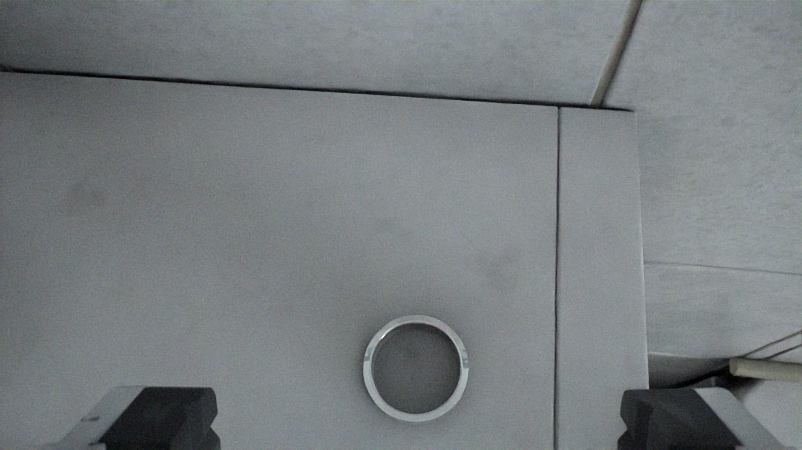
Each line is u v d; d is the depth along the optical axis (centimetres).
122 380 12.0
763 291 24.6
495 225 13.0
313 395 11.7
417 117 14.2
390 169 13.7
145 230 13.4
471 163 13.6
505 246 12.8
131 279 12.9
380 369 11.8
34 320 12.6
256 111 14.5
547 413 11.4
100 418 8.2
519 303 12.2
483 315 12.2
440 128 14.0
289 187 13.6
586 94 13.9
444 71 13.7
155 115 14.6
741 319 28.4
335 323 12.3
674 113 14.1
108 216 13.6
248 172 13.8
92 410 8.4
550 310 12.1
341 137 14.1
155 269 13.0
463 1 11.6
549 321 12.1
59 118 14.7
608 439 11.1
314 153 13.9
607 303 12.1
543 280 12.4
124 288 12.8
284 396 11.7
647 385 11.5
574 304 12.2
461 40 12.6
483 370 11.7
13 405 12.0
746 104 13.5
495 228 12.9
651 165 16.4
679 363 38.4
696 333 31.5
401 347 12.0
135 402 8.6
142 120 14.6
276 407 11.7
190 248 13.1
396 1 11.8
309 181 13.6
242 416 11.6
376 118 14.2
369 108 14.4
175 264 13.0
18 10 13.4
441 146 13.8
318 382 11.8
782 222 18.7
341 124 14.2
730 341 32.2
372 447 11.3
